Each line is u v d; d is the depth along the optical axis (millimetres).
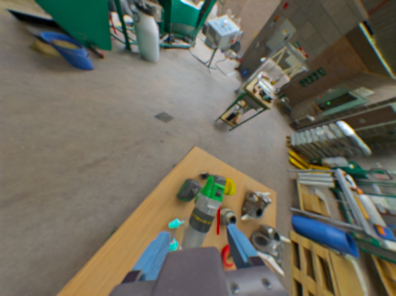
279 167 2322
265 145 2467
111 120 1088
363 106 2781
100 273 222
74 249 652
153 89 1560
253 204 449
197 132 1600
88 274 215
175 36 2340
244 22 3868
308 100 4998
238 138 2058
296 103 5564
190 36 2744
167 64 2020
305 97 5160
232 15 3841
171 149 1267
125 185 908
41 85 938
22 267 554
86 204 756
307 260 1346
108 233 741
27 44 1029
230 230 92
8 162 677
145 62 1742
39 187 692
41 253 596
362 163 3612
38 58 1021
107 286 219
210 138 1678
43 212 657
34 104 860
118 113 1155
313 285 1126
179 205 351
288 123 4258
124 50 1632
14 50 957
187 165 430
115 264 236
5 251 552
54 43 971
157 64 1872
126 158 1001
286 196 1965
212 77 2735
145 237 278
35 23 1154
